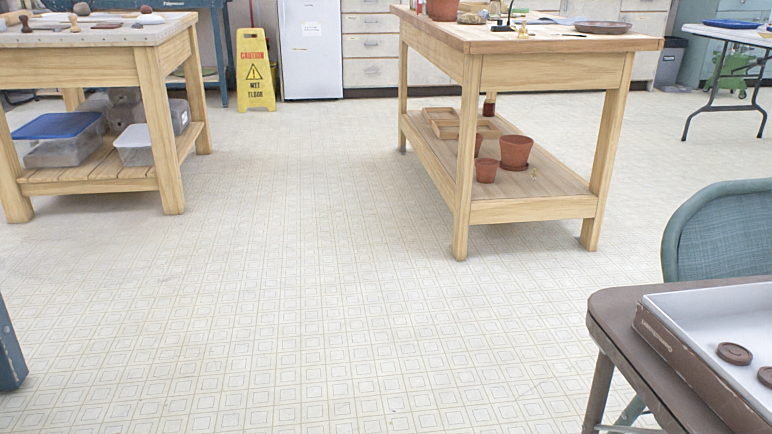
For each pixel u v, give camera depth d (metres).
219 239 2.319
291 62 4.376
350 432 1.375
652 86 4.979
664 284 0.685
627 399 1.485
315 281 2.020
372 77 4.573
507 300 1.915
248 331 1.746
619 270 2.107
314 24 4.278
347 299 1.914
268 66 4.221
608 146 2.041
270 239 2.322
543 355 1.649
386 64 4.543
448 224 2.465
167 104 2.373
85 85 2.263
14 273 2.058
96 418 1.411
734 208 0.840
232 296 1.927
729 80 4.735
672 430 0.501
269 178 2.970
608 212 2.595
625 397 1.492
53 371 1.571
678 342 0.529
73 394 1.488
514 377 1.561
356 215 2.546
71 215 2.526
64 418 1.411
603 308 0.636
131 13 2.925
